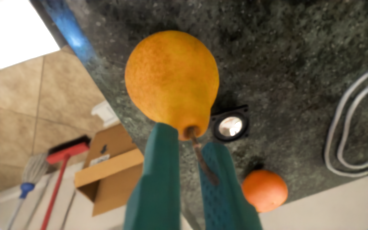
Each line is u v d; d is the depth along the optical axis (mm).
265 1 164
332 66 209
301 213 684
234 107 200
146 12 155
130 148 988
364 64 214
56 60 990
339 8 176
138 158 883
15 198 1316
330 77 217
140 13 154
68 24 156
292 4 168
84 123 1212
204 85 123
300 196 350
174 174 70
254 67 196
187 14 160
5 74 989
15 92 1045
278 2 166
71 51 978
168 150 78
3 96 1047
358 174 330
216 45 178
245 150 261
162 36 129
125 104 197
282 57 194
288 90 218
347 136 269
